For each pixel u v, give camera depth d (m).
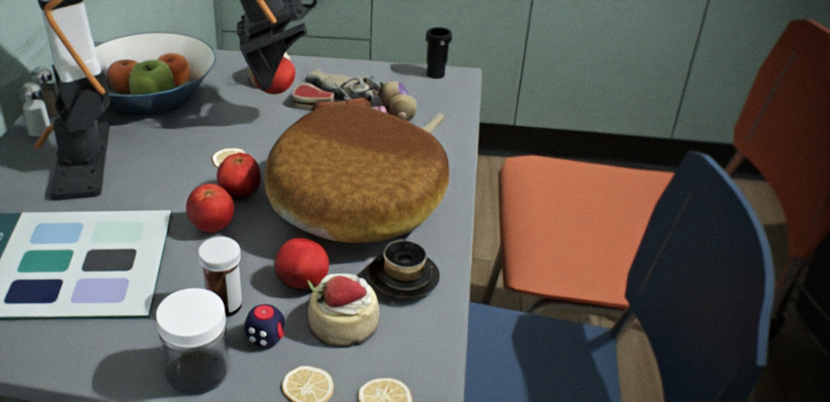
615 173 1.620
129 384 0.852
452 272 0.979
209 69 1.316
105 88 1.139
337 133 1.067
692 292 1.016
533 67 2.269
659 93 2.226
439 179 1.008
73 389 0.849
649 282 1.139
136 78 1.299
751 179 2.365
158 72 1.299
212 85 1.404
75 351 0.894
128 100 1.268
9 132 1.296
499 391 1.194
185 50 1.428
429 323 0.909
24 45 1.390
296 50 2.412
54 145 1.258
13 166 1.212
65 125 1.138
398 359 0.867
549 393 1.184
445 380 0.840
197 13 2.262
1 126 1.344
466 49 2.286
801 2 2.013
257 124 1.288
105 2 1.683
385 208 0.959
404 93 1.308
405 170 1.002
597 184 1.597
